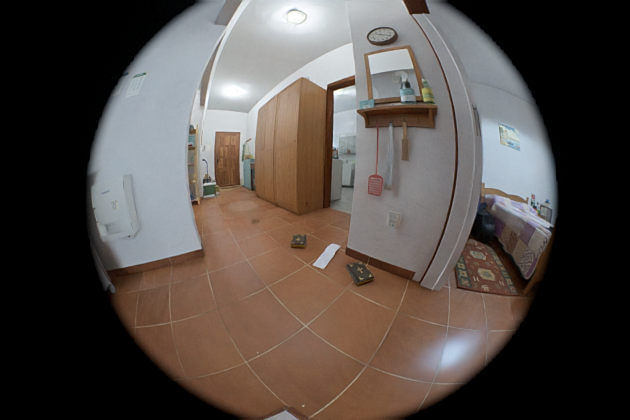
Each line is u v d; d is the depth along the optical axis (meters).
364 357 0.243
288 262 0.874
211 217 1.490
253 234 1.216
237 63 1.360
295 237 1.157
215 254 0.804
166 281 0.347
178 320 0.186
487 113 0.755
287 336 0.350
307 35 0.986
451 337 0.163
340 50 1.300
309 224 1.549
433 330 0.259
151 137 0.297
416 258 0.630
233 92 2.354
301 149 1.638
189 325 0.205
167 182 0.482
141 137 0.223
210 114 3.061
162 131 0.358
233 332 0.294
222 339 0.235
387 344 0.282
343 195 3.264
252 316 0.415
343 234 1.330
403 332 0.318
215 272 0.627
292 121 1.566
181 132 0.482
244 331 0.321
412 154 0.582
